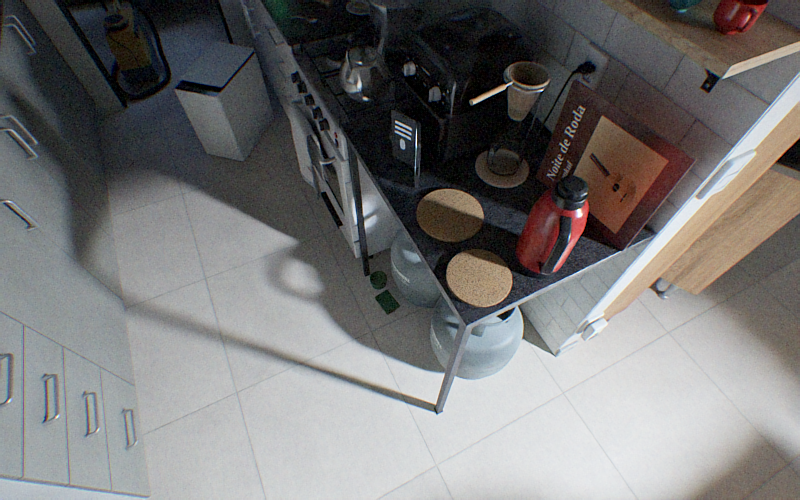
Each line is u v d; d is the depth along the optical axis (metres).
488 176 1.186
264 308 1.944
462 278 0.999
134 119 2.674
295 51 1.622
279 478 1.555
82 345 1.383
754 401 1.746
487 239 1.077
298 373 1.776
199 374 1.766
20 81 1.713
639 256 1.186
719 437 1.664
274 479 1.552
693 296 2.023
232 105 2.237
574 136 1.016
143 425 1.649
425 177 1.196
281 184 2.383
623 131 0.899
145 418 1.664
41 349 1.174
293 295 1.985
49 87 1.985
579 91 0.944
